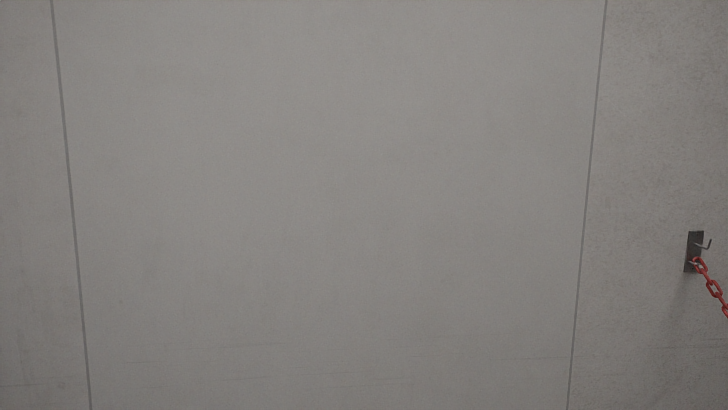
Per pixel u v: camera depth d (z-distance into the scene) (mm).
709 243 1490
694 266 1533
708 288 1485
